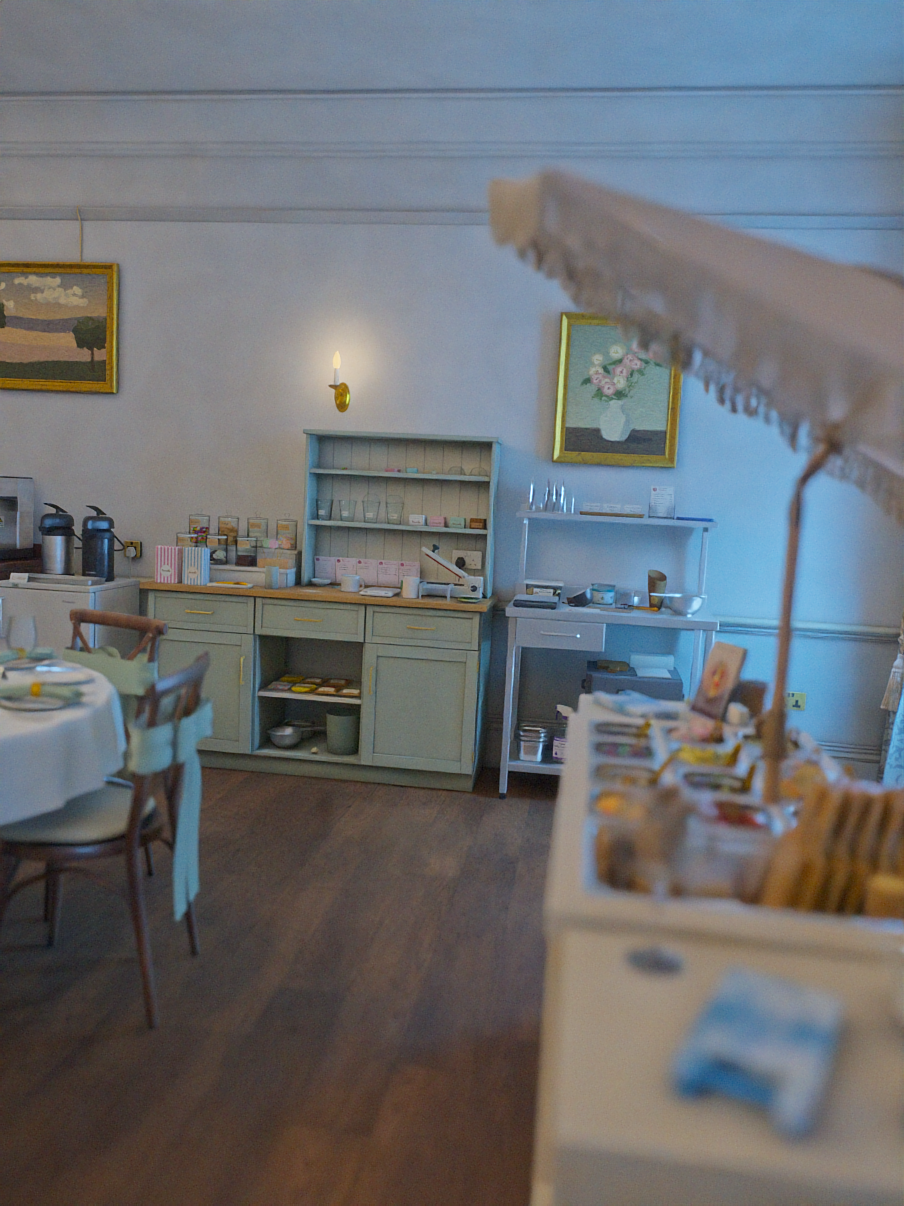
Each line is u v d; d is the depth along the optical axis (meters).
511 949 2.826
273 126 4.530
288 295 4.660
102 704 2.487
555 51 3.848
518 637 4.124
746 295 1.060
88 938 2.759
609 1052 0.980
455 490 4.591
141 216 4.711
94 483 4.909
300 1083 2.137
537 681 4.683
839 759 4.491
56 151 4.737
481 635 4.206
